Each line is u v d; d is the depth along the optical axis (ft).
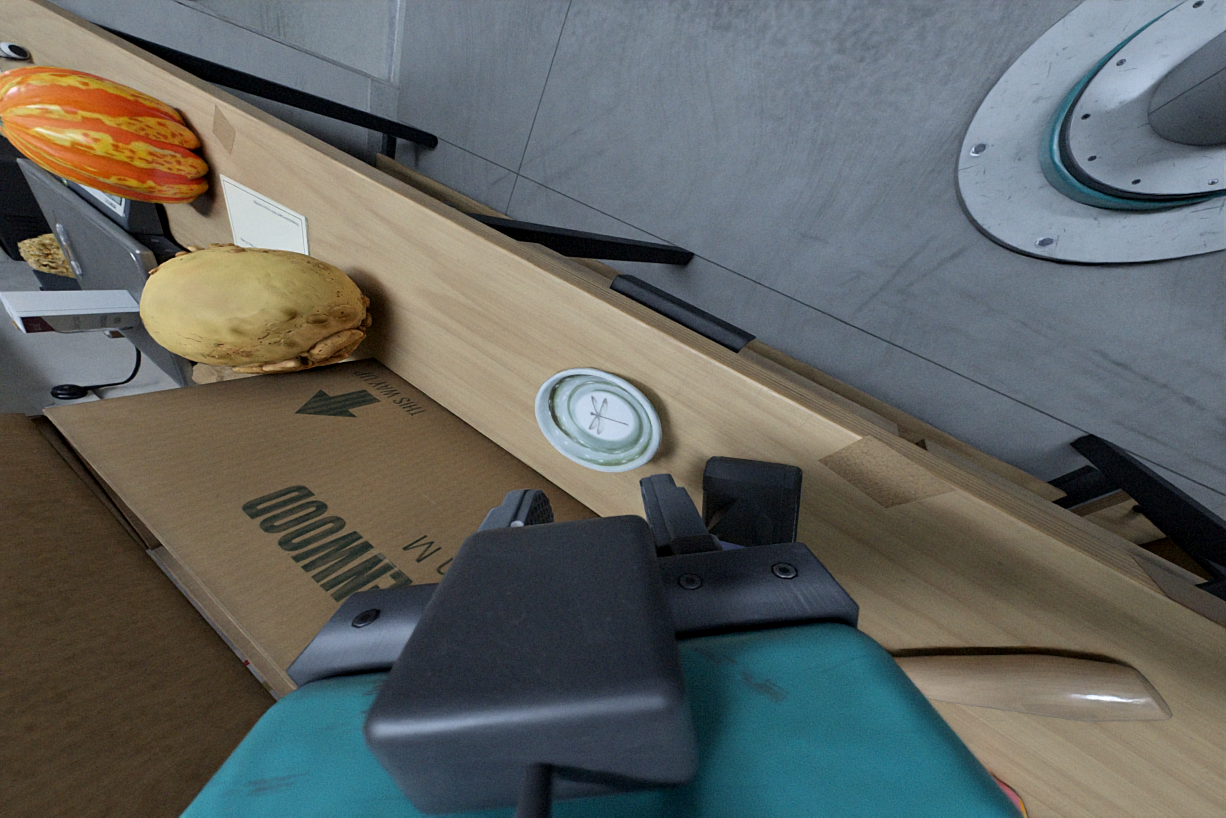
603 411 0.870
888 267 2.825
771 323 3.383
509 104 3.710
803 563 0.249
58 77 1.040
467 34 3.623
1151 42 1.691
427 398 1.228
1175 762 0.623
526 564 0.189
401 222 0.972
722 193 3.147
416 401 1.197
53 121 1.048
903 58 2.365
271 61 3.471
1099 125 1.848
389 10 3.912
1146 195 1.882
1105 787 0.697
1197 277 2.173
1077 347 2.522
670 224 3.449
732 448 0.780
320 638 0.231
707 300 3.572
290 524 0.770
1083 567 0.573
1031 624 0.642
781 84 2.689
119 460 0.757
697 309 1.037
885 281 2.868
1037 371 2.666
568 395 0.896
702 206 3.260
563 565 0.185
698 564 0.259
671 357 0.761
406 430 1.081
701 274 3.500
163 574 0.636
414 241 0.978
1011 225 2.331
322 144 1.105
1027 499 0.931
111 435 0.792
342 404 1.080
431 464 1.013
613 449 0.898
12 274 3.154
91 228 1.642
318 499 0.831
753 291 3.345
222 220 1.432
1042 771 0.745
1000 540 0.612
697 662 0.188
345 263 1.165
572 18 3.145
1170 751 0.620
